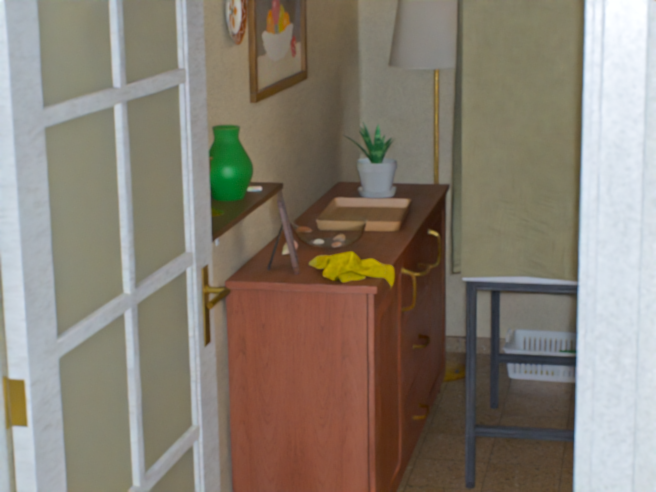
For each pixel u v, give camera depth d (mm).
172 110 2974
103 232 2640
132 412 2802
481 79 4297
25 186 2279
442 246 5400
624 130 1891
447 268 6048
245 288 3973
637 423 1987
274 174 4560
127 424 2795
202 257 3148
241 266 4201
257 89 4239
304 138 4968
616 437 1987
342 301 3932
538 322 6016
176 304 3044
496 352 5340
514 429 4553
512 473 4752
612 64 1875
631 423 1978
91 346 2606
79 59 2505
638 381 1973
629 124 1888
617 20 1861
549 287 4432
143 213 2835
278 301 3972
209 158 3476
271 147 4511
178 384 3076
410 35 5411
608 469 2000
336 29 5450
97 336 2632
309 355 3988
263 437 4074
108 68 2634
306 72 4875
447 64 5380
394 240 4458
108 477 2710
